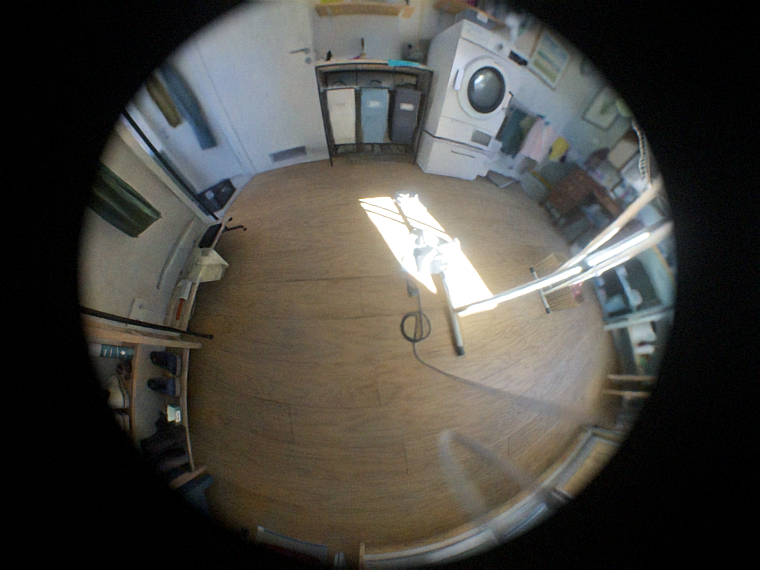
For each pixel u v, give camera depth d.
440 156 0.967
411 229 0.813
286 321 0.552
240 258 0.687
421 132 0.932
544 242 0.895
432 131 0.834
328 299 0.610
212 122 0.563
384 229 0.803
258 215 0.862
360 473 0.269
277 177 1.134
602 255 0.166
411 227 0.820
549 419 0.282
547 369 0.427
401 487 0.232
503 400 0.395
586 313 0.560
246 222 0.831
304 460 0.276
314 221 0.822
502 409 0.375
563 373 0.392
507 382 0.434
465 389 0.442
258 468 0.206
